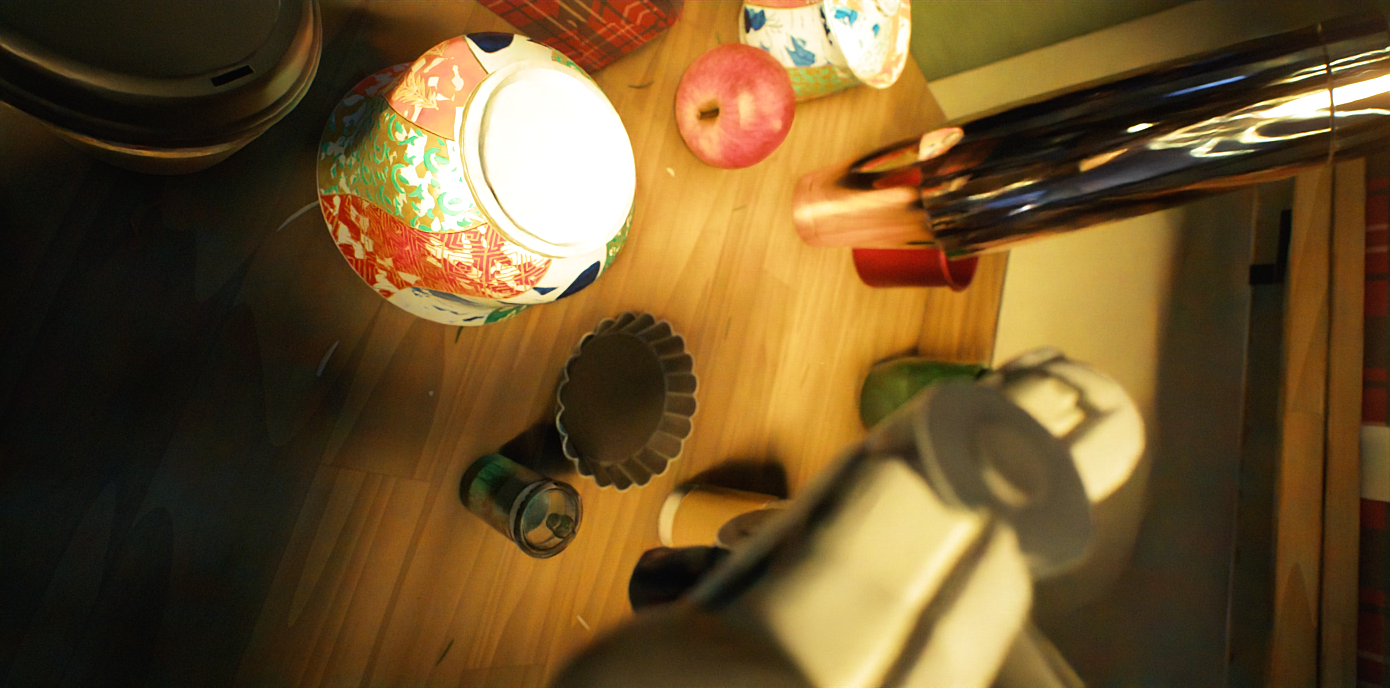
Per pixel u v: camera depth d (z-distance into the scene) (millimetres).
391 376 228
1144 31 548
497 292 182
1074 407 55
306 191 205
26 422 161
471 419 252
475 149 156
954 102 675
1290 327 321
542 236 177
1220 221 456
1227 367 424
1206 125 246
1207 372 431
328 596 216
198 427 187
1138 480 438
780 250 409
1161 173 261
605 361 301
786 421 423
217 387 190
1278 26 472
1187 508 413
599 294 299
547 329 277
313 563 212
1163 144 256
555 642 288
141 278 176
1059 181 284
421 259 178
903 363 479
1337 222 321
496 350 259
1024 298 543
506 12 248
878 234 371
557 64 173
